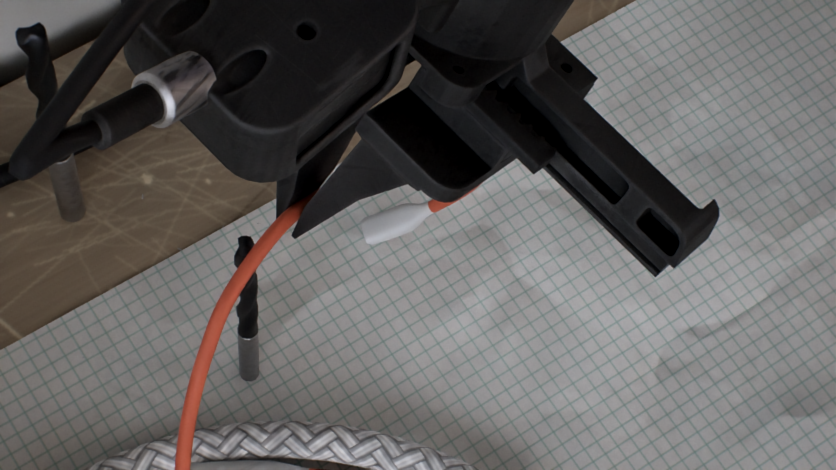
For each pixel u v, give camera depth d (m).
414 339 0.584
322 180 0.490
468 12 0.396
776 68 0.638
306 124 0.349
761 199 0.616
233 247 0.593
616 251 0.603
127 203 0.598
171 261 0.589
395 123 0.420
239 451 0.554
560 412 0.578
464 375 0.580
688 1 0.647
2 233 0.590
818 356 0.593
